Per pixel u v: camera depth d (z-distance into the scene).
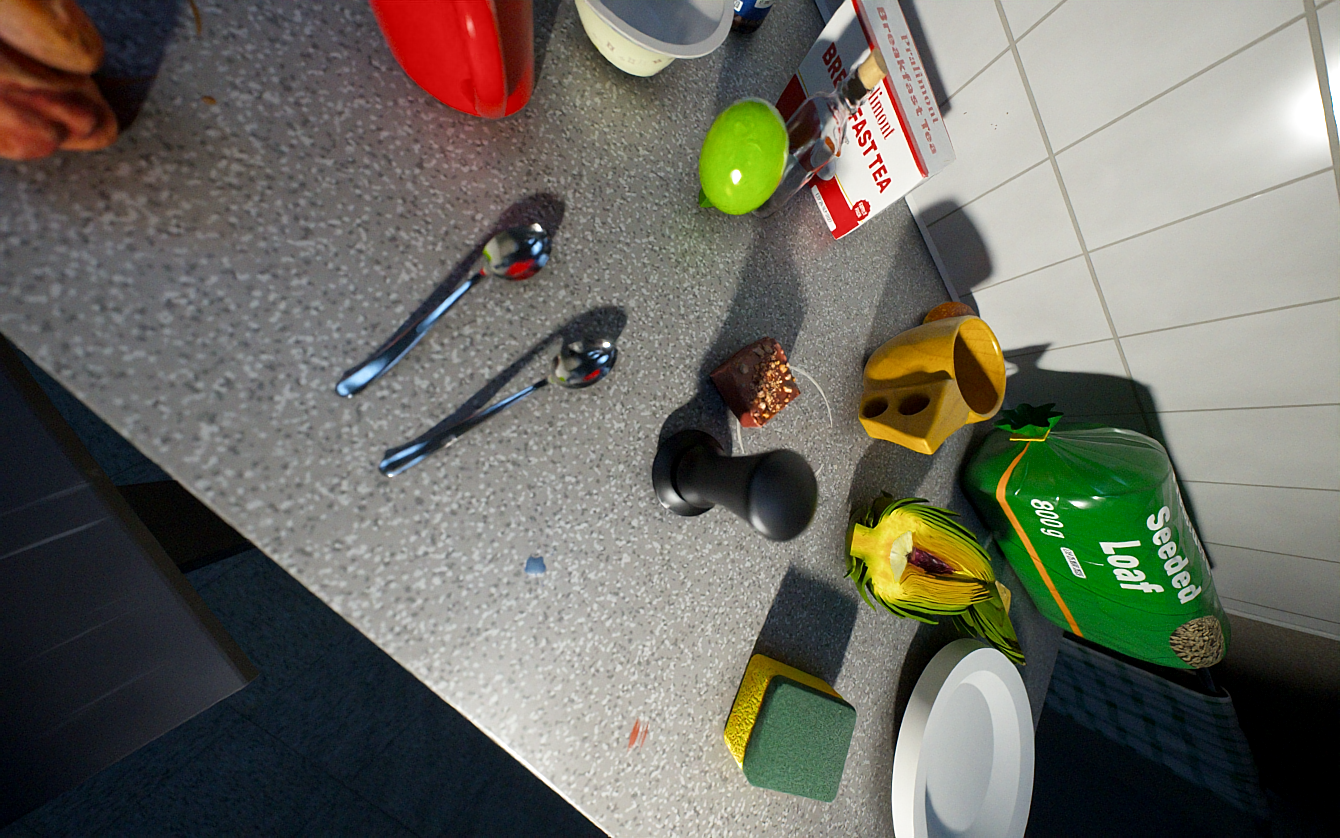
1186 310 0.268
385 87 0.158
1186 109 0.218
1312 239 0.214
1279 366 0.253
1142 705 0.468
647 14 0.215
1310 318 0.232
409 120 0.161
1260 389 0.266
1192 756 0.470
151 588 0.201
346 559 0.139
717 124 0.178
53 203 0.113
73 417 0.629
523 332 0.176
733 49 0.260
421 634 0.148
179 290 0.125
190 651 0.205
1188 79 0.211
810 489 0.123
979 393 0.261
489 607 0.160
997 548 0.379
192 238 0.127
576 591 0.178
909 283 0.344
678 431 0.213
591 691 0.177
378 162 0.155
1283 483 0.288
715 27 0.193
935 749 0.277
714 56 0.251
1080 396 0.351
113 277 0.118
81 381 0.113
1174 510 0.261
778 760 0.191
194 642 0.206
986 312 0.364
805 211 0.282
